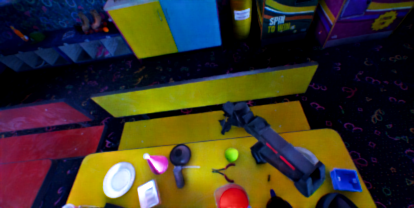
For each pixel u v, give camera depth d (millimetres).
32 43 2578
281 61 2236
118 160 1016
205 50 2591
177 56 2619
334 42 2134
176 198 854
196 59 2514
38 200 979
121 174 965
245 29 2439
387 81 1846
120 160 1014
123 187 924
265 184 827
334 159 840
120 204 880
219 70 2320
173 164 888
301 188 566
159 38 2317
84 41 2485
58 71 2890
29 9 2495
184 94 1197
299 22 2136
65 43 2497
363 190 757
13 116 1315
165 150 1004
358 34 2061
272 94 1247
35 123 1415
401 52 2021
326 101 1828
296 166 546
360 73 1952
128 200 885
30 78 2900
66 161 1922
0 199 998
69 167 1876
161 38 2318
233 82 1118
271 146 610
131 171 955
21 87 2801
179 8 2006
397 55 2007
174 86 1122
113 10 1988
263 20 2091
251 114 696
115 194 899
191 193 856
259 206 782
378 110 1691
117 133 2021
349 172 774
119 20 2087
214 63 2409
